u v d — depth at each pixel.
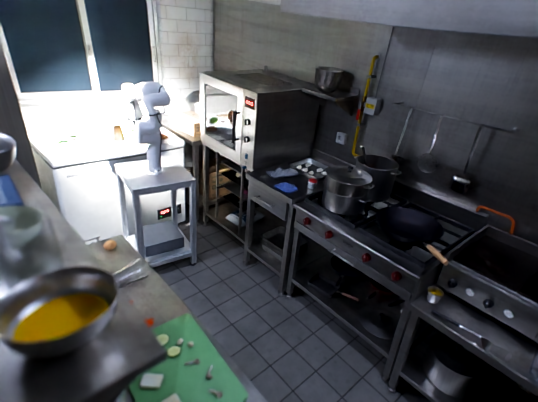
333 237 2.287
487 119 2.154
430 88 2.333
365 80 2.641
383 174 2.395
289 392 2.177
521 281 1.896
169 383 1.211
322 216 2.321
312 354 2.413
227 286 2.882
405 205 2.499
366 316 2.445
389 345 2.291
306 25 2.906
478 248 2.118
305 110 2.894
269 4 3.135
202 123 3.109
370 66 2.534
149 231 3.004
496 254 2.084
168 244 2.929
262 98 2.545
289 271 2.728
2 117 2.319
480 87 2.142
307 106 2.891
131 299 1.525
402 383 2.314
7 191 1.115
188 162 4.195
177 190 3.356
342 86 2.779
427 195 2.504
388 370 2.258
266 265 2.884
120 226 3.126
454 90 2.239
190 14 3.558
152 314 1.465
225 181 3.698
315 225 2.378
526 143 2.056
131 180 2.592
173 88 3.723
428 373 2.131
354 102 2.750
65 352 0.685
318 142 3.107
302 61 3.020
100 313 0.773
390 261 1.977
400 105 2.412
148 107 2.366
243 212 3.192
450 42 2.198
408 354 2.265
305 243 2.939
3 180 1.168
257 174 2.718
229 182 3.369
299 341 2.490
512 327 1.829
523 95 2.016
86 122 3.325
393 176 2.441
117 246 1.818
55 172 2.634
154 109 2.386
